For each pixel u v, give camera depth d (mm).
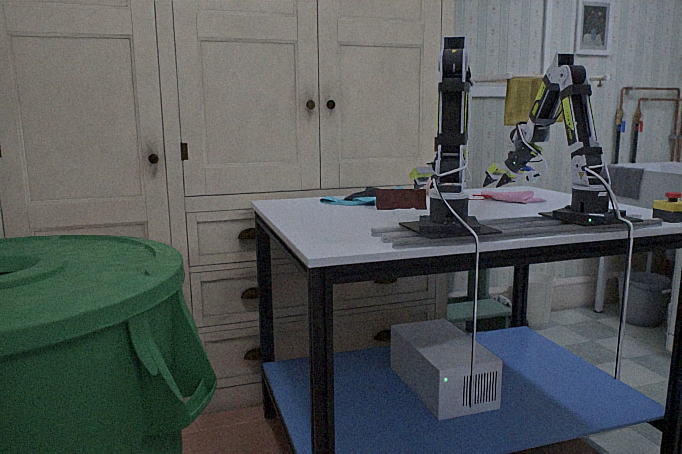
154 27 1837
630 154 3223
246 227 2069
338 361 2060
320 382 1241
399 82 2161
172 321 1060
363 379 1917
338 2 2023
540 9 2857
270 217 1653
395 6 2100
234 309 2111
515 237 1329
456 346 1788
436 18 2153
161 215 1954
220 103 1959
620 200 2939
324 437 1282
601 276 3140
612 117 3132
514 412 1692
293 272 2161
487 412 1694
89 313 818
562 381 1885
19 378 777
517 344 2195
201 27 1885
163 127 1903
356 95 2115
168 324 1033
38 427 805
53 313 806
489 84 2840
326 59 2043
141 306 905
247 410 2170
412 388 1823
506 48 2834
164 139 1911
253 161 2034
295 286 2175
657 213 1547
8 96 1737
